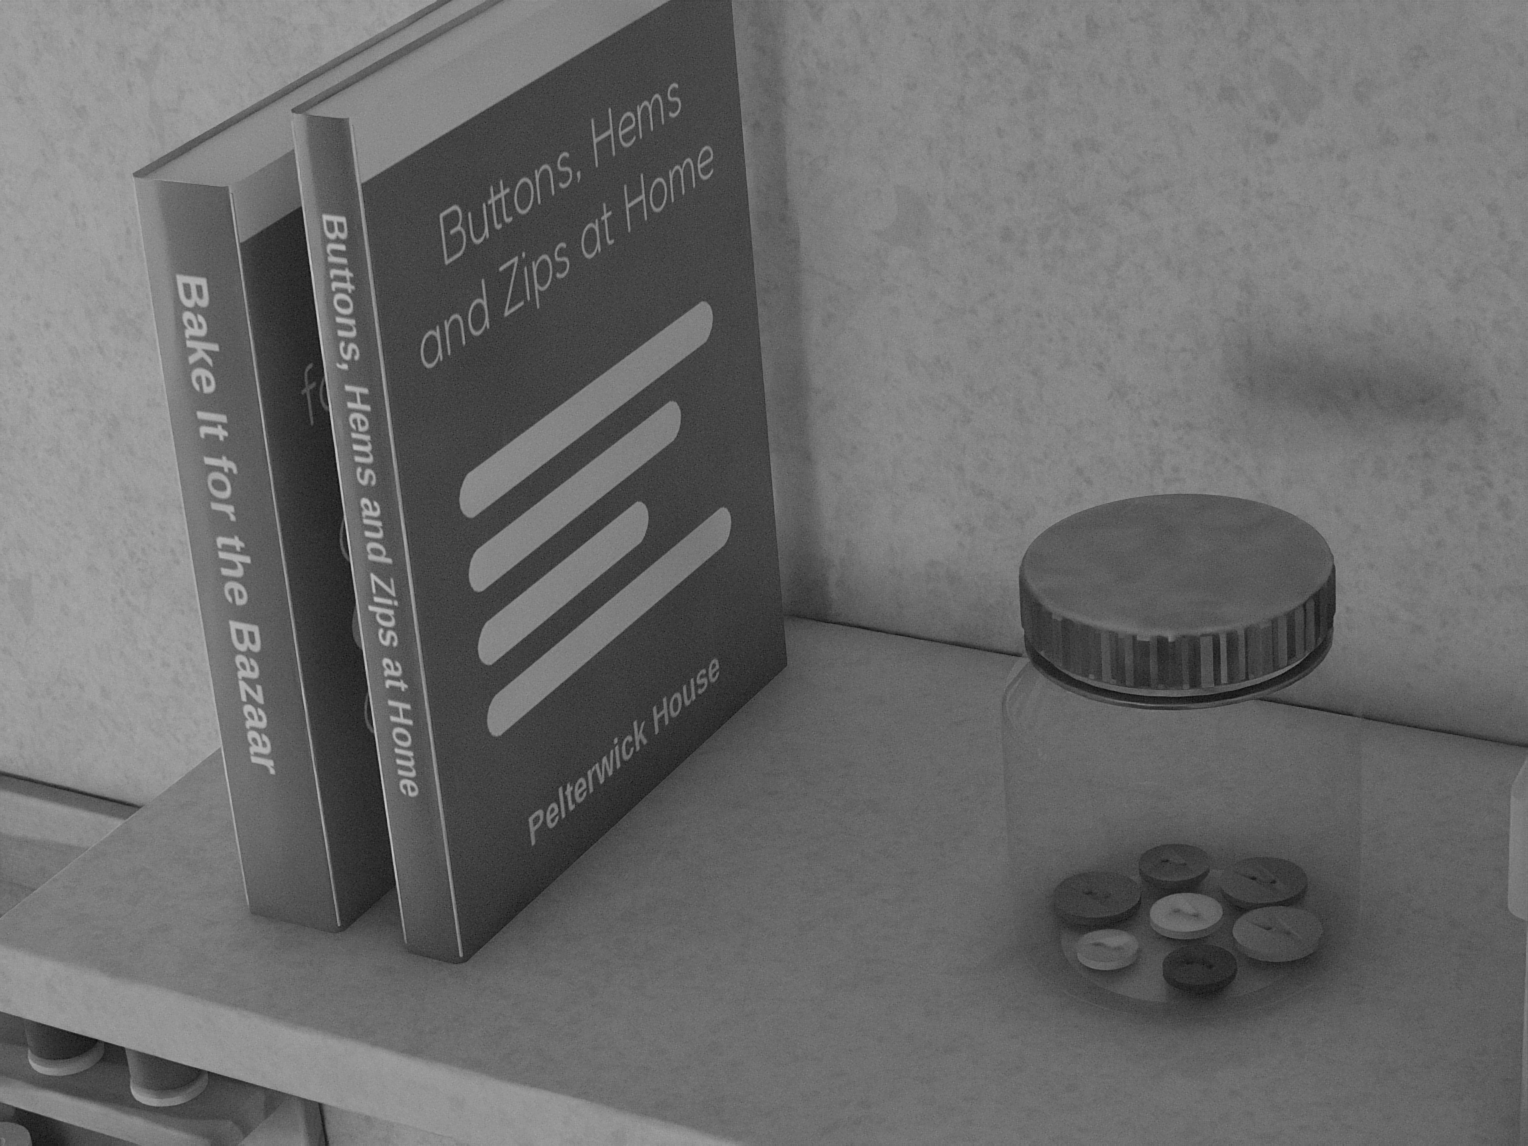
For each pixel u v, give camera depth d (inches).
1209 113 36.42
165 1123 47.62
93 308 45.26
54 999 36.34
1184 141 36.70
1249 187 36.55
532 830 36.26
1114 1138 31.98
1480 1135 31.51
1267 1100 32.30
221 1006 35.14
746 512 39.21
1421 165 35.49
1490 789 36.88
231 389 33.74
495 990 35.01
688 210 37.13
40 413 46.52
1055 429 38.95
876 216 38.93
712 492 38.48
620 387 36.47
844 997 34.42
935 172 38.33
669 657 38.20
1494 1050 32.67
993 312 38.71
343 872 36.05
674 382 37.41
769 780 38.30
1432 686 37.96
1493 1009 33.27
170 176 33.37
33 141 44.57
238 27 42.18
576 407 35.78
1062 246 37.94
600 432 36.26
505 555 35.04
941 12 37.46
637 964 35.24
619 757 37.58
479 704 35.03
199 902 36.93
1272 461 37.78
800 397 40.44
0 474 47.38
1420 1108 31.96
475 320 33.94
